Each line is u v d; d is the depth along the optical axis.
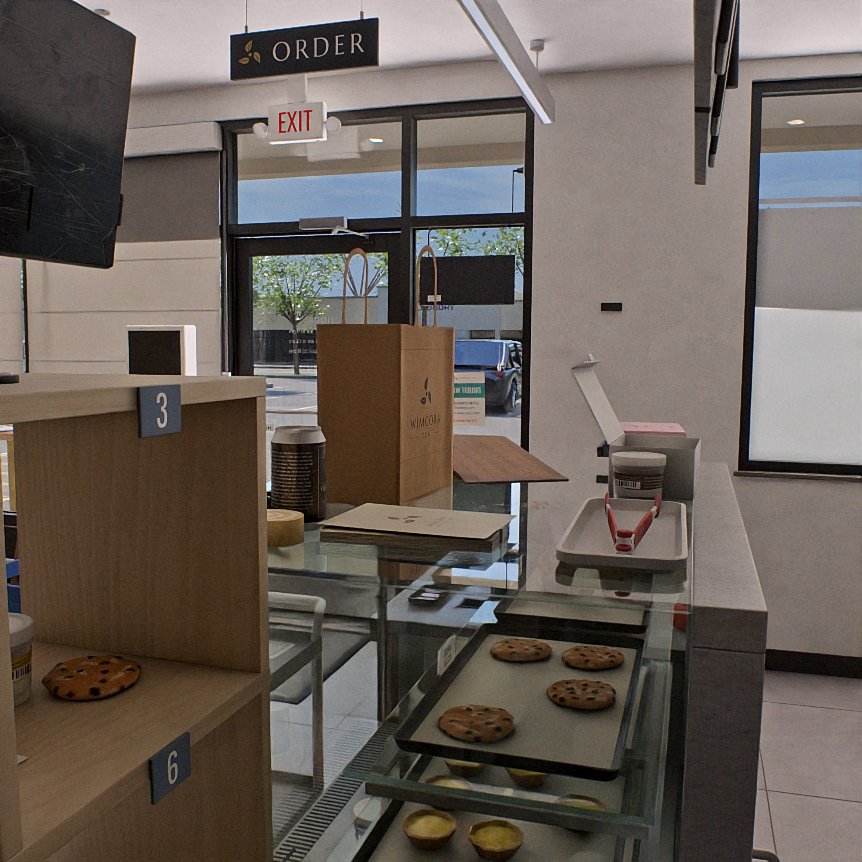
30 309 5.149
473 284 4.364
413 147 4.419
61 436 0.854
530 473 1.467
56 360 5.124
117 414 0.832
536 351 4.255
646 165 4.017
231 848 0.841
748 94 3.855
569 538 0.929
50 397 0.529
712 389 4.026
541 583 1.554
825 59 3.746
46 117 0.661
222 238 4.739
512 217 4.255
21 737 0.668
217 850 0.846
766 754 3.198
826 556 3.944
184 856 0.859
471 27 3.746
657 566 0.825
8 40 0.612
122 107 0.743
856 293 3.876
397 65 4.271
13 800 0.509
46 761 0.630
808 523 3.954
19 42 0.621
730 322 3.974
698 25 1.499
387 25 3.730
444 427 1.363
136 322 4.932
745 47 3.681
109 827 0.884
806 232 3.915
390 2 3.474
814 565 3.963
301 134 4.334
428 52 4.076
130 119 4.811
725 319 3.979
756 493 4.010
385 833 1.088
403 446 1.209
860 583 3.910
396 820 1.118
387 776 1.551
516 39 3.114
